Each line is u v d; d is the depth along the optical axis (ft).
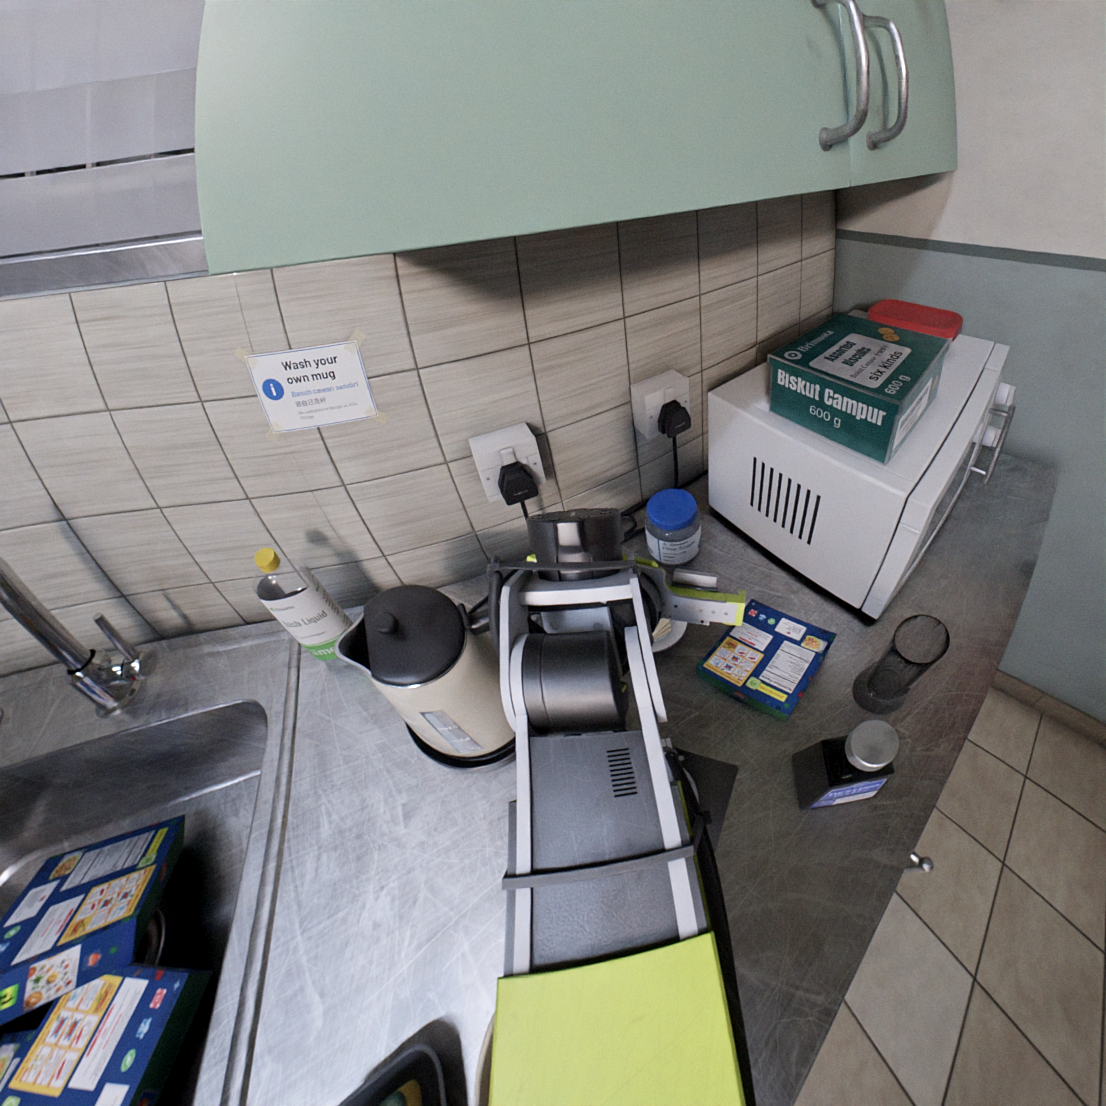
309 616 0.630
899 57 1.096
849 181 1.175
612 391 1.885
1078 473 1.399
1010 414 1.443
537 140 0.593
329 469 1.067
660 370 2.061
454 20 0.499
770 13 0.903
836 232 3.041
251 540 0.765
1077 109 1.526
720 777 0.455
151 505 0.501
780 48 0.929
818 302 2.963
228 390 0.843
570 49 0.613
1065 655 0.950
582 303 1.768
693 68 0.767
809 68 1.007
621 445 1.933
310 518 0.971
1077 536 1.265
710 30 0.789
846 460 1.252
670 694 0.830
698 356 2.221
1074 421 1.506
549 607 0.498
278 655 0.542
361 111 0.435
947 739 0.406
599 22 0.639
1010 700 1.075
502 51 0.547
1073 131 1.566
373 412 1.208
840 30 1.108
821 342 1.664
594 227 1.786
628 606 0.582
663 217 2.013
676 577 0.824
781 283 2.642
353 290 1.187
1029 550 1.062
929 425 1.340
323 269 1.118
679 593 0.744
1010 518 1.319
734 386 1.892
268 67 0.348
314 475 1.022
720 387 1.894
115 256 0.598
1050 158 1.704
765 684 0.789
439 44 0.491
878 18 1.129
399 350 1.290
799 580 1.371
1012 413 1.437
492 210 0.557
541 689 0.282
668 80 0.733
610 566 0.502
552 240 1.669
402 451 1.271
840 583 1.193
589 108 0.642
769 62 0.905
